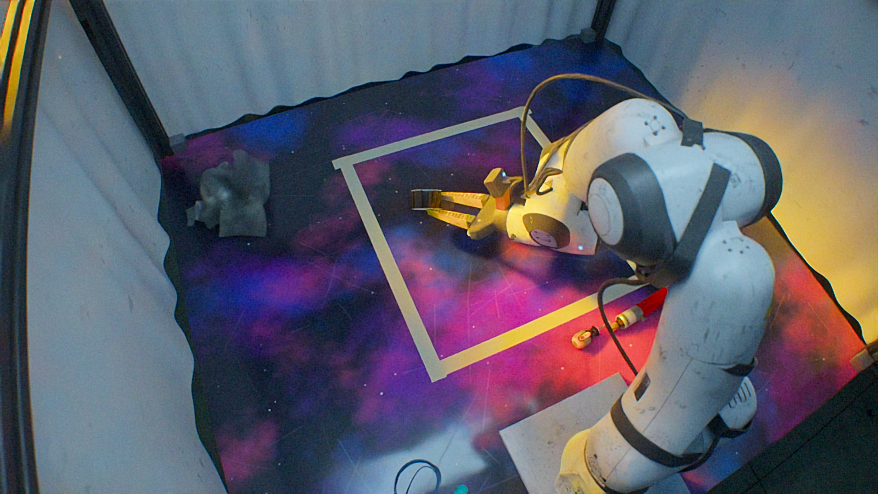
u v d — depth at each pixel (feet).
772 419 3.180
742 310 1.447
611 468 1.894
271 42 4.063
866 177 3.201
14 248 1.287
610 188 1.555
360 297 3.615
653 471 1.855
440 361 3.377
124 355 2.269
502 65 5.087
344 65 4.558
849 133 3.205
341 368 3.324
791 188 3.892
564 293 3.690
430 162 4.329
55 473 1.316
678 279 1.589
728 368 1.576
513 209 3.242
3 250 1.202
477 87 4.882
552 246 3.022
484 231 3.359
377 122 4.569
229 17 3.715
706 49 4.212
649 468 1.847
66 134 2.445
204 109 4.281
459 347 3.437
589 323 3.564
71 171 2.268
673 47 4.617
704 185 1.498
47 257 1.770
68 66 2.707
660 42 4.746
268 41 4.058
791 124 3.701
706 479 2.967
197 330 3.418
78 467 1.446
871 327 3.455
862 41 2.893
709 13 4.046
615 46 9.480
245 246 3.808
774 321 3.603
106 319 2.172
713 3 3.968
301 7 3.925
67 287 1.870
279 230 3.898
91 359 1.915
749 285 1.420
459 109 4.700
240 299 3.565
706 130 1.793
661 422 1.803
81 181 2.360
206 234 3.852
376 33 4.420
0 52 1.662
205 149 4.333
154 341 2.752
